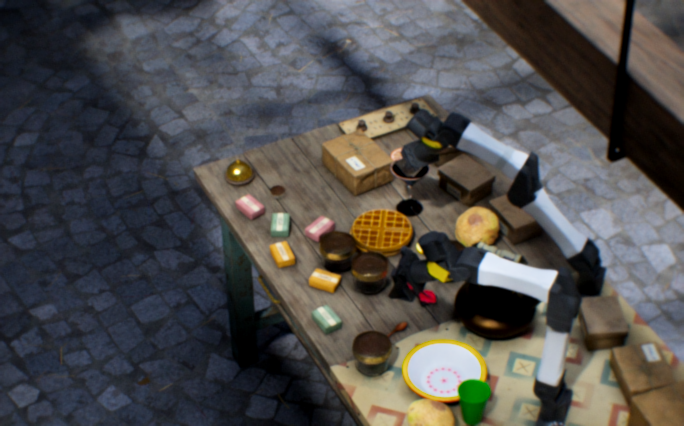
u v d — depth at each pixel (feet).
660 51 5.893
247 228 14.546
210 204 18.847
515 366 13.061
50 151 19.760
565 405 12.444
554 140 19.562
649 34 5.984
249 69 20.982
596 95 6.072
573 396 12.774
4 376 16.760
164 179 19.251
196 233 18.448
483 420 12.615
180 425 16.141
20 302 17.659
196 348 16.984
